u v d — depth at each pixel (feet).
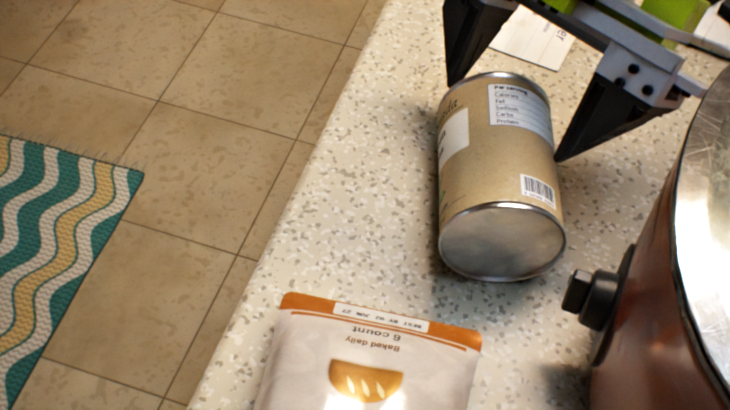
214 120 6.297
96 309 5.330
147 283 5.457
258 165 6.068
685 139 1.418
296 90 6.516
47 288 5.385
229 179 5.982
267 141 6.203
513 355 1.829
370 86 2.277
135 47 6.702
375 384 1.587
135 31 6.808
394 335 1.706
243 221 5.777
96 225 5.684
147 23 6.869
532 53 2.373
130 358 5.147
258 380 1.766
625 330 1.489
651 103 1.733
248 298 1.881
